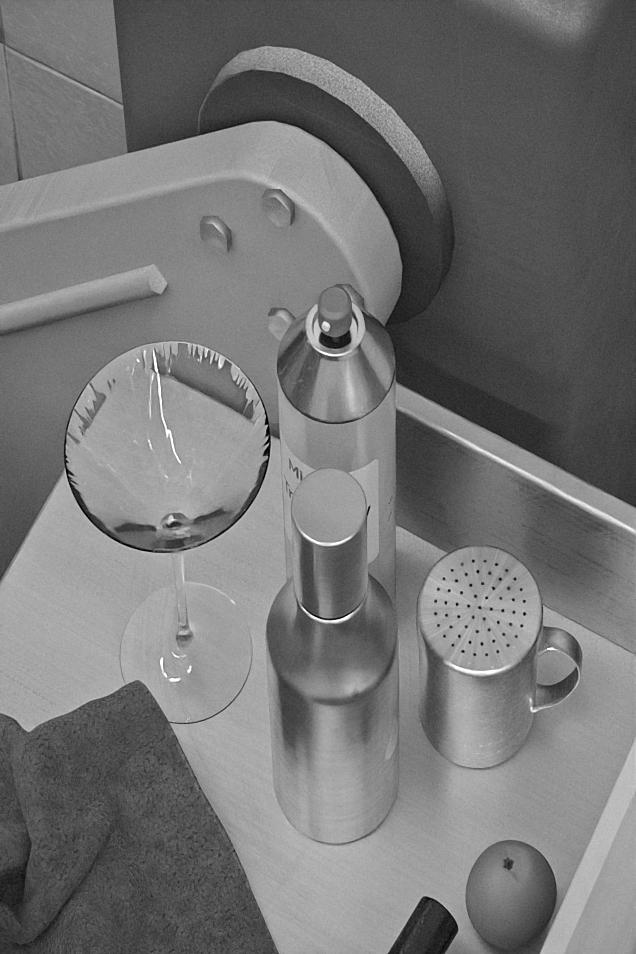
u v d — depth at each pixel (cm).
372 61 165.5
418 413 169.8
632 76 167.0
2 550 213.6
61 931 163.6
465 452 169.2
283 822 168.8
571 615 174.2
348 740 160.5
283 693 159.3
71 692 173.4
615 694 172.1
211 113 173.7
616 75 163.5
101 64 224.6
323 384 157.4
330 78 167.0
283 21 167.4
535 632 164.1
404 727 171.6
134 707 166.1
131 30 175.7
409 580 176.4
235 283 175.5
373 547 167.1
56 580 177.2
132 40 176.3
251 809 169.3
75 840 163.9
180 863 167.0
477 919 162.0
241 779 170.3
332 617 155.2
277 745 164.4
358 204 168.6
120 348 187.1
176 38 173.8
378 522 165.8
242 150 169.7
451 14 159.3
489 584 165.7
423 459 172.0
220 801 169.6
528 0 156.8
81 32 223.4
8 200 187.5
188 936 165.1
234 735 171.7
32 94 232.2
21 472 204.5
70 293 184.9
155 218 175.6
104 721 165.6
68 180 183.2
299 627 156.8
